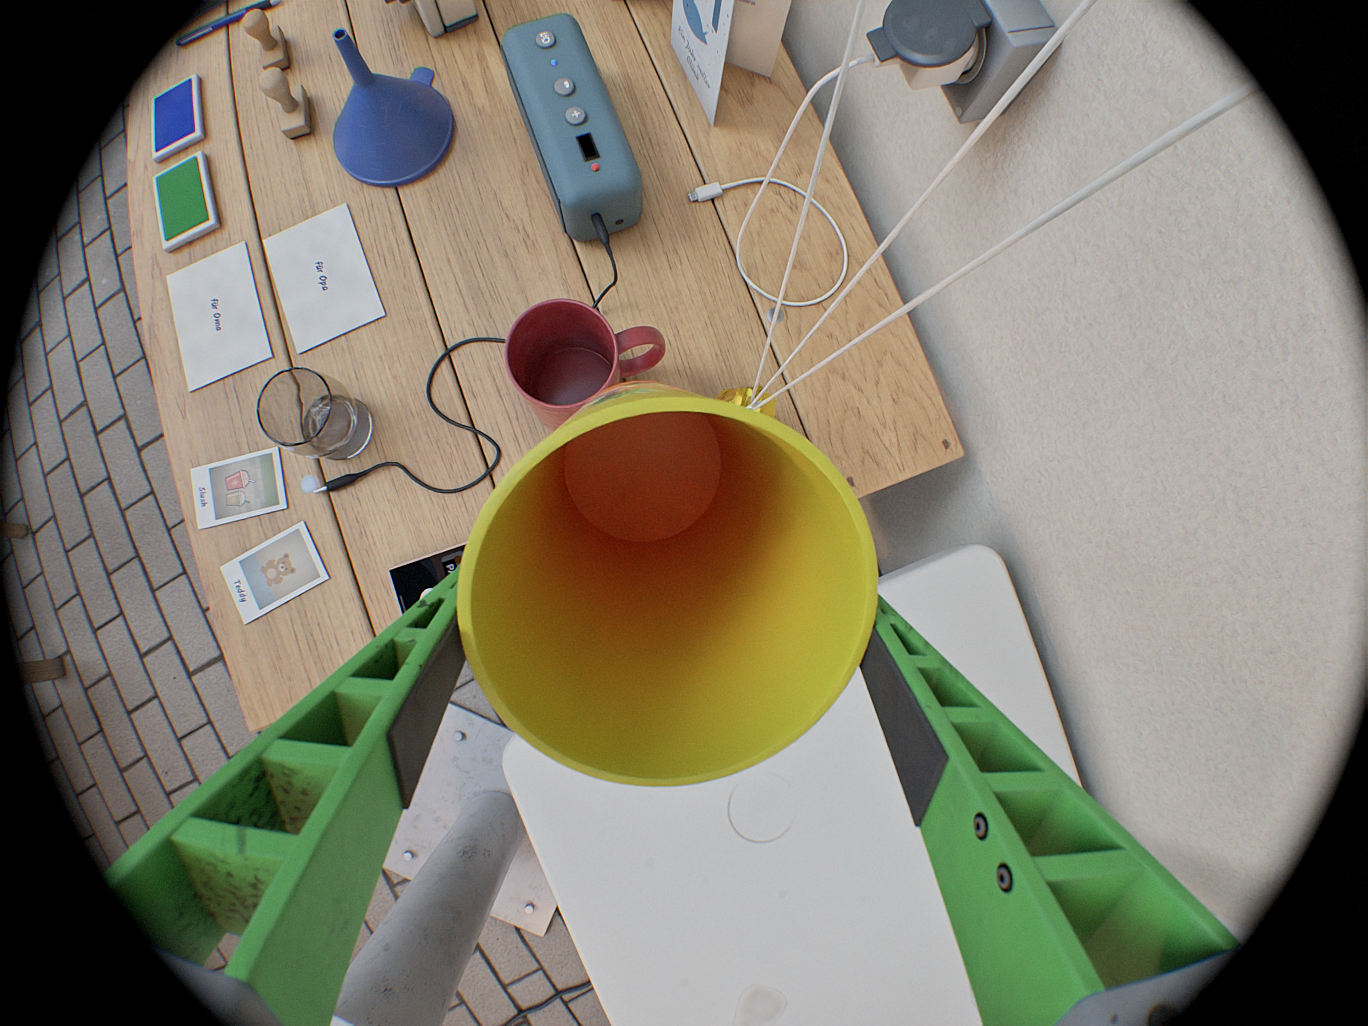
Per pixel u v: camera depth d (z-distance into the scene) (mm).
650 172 548
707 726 139
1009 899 69
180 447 488
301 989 57
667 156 551
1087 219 363
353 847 72
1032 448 502
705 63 511
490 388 517
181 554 1184
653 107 555
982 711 98
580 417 113
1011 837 74
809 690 130
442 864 870
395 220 524
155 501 1189
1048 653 579
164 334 495
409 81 507
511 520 136
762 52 542
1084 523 471
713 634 171
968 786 83
